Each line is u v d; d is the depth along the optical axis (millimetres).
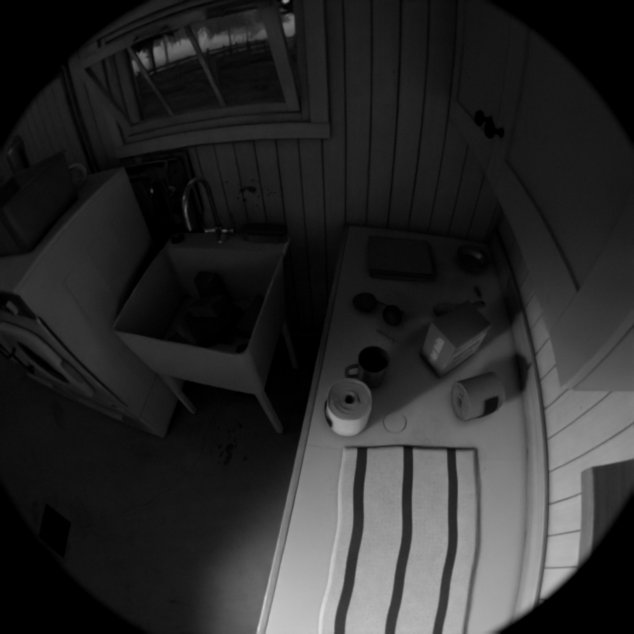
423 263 1127
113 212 1091
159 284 1362
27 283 708
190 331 1370
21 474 1368
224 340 1403
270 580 561
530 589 415
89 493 1396
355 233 1303
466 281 1117
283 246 1300
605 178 183
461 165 1016
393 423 811
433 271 1123
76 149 1133
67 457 1526
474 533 593
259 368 1162
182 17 540
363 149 1059
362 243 1261
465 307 836
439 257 1200
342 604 514
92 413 1749
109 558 1148
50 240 787
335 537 628
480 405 725
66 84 796
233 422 1743
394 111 916
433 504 661
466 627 425
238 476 1545
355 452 763
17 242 714
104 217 1044
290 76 810
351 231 1312
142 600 1012
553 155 277
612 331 180
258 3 512
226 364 1065
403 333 988
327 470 742
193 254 1360
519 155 377
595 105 166
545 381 719
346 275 1152
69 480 1426
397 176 1119
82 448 1582
